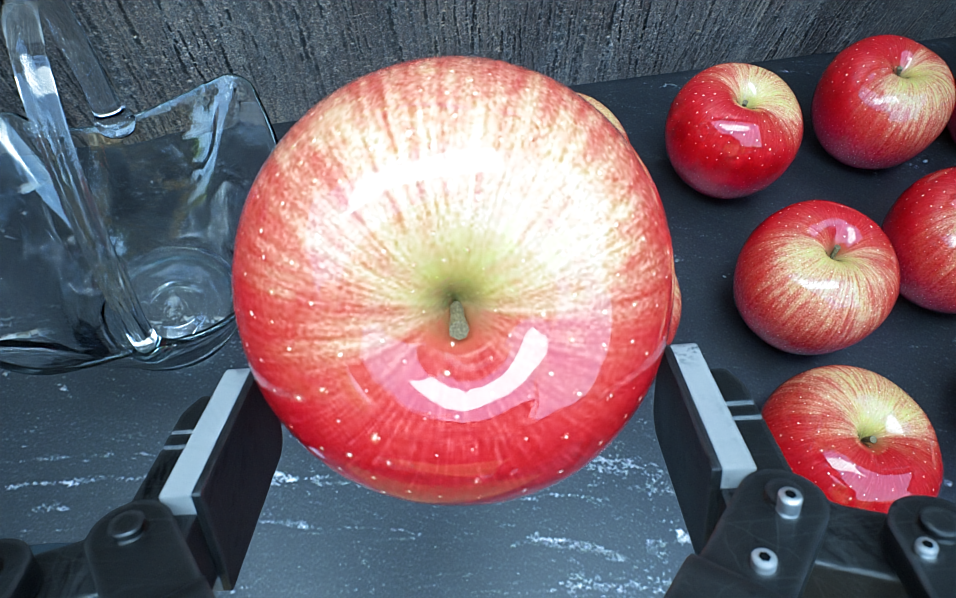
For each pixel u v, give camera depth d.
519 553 0.357
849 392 0.334
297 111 0.482
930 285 0.408
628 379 0.118
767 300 0.383
